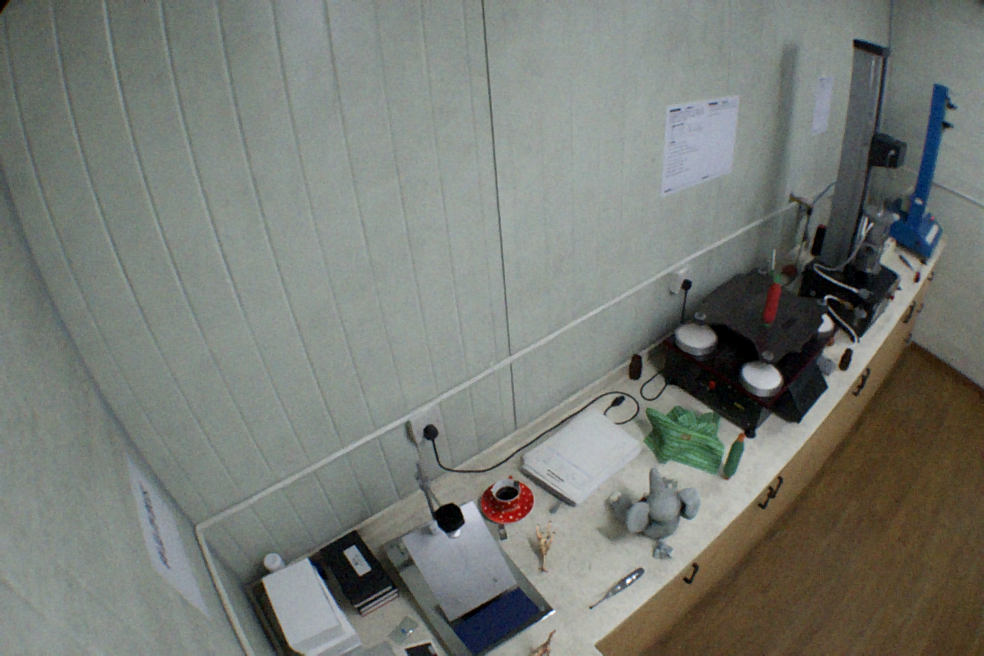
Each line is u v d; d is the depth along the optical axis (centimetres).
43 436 49.3
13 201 57.9
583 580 140.3
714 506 154.6
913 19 216.1
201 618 78.1
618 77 129.8
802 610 204.1
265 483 123.7
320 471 133.5
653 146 151.6
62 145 60.7
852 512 239.5
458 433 160.4
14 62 46.1
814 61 188.7
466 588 129.2
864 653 179.2
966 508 223.3
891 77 254.2
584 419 179.5
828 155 238.6
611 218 155.8
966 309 278.1
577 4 110.1
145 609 55.5
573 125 129.5
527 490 162.9
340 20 82.3
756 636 198.9
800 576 217.8
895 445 267.9
